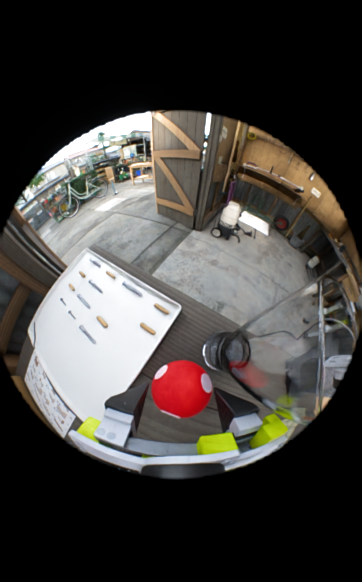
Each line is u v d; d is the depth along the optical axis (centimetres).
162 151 69.2
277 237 169.0
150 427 11.3
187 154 62.9
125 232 149.0
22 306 18.8
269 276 123.5
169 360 16.9
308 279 128.9
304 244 153.3
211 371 16.2
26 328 22.2
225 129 30.6
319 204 69.1
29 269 16.7
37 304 26.9
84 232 157.0
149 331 17.7
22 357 11.6
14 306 15.3
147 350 17.1
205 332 18.9
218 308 104.5
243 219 173.3
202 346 17.9
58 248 143.5
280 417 9.9
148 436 10.3
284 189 103.0
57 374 12.8
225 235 138.8
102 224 163.7
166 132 45.3
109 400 6.0
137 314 19.5
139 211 177.8
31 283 19.1
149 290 21.2
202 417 12.5
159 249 133.1
